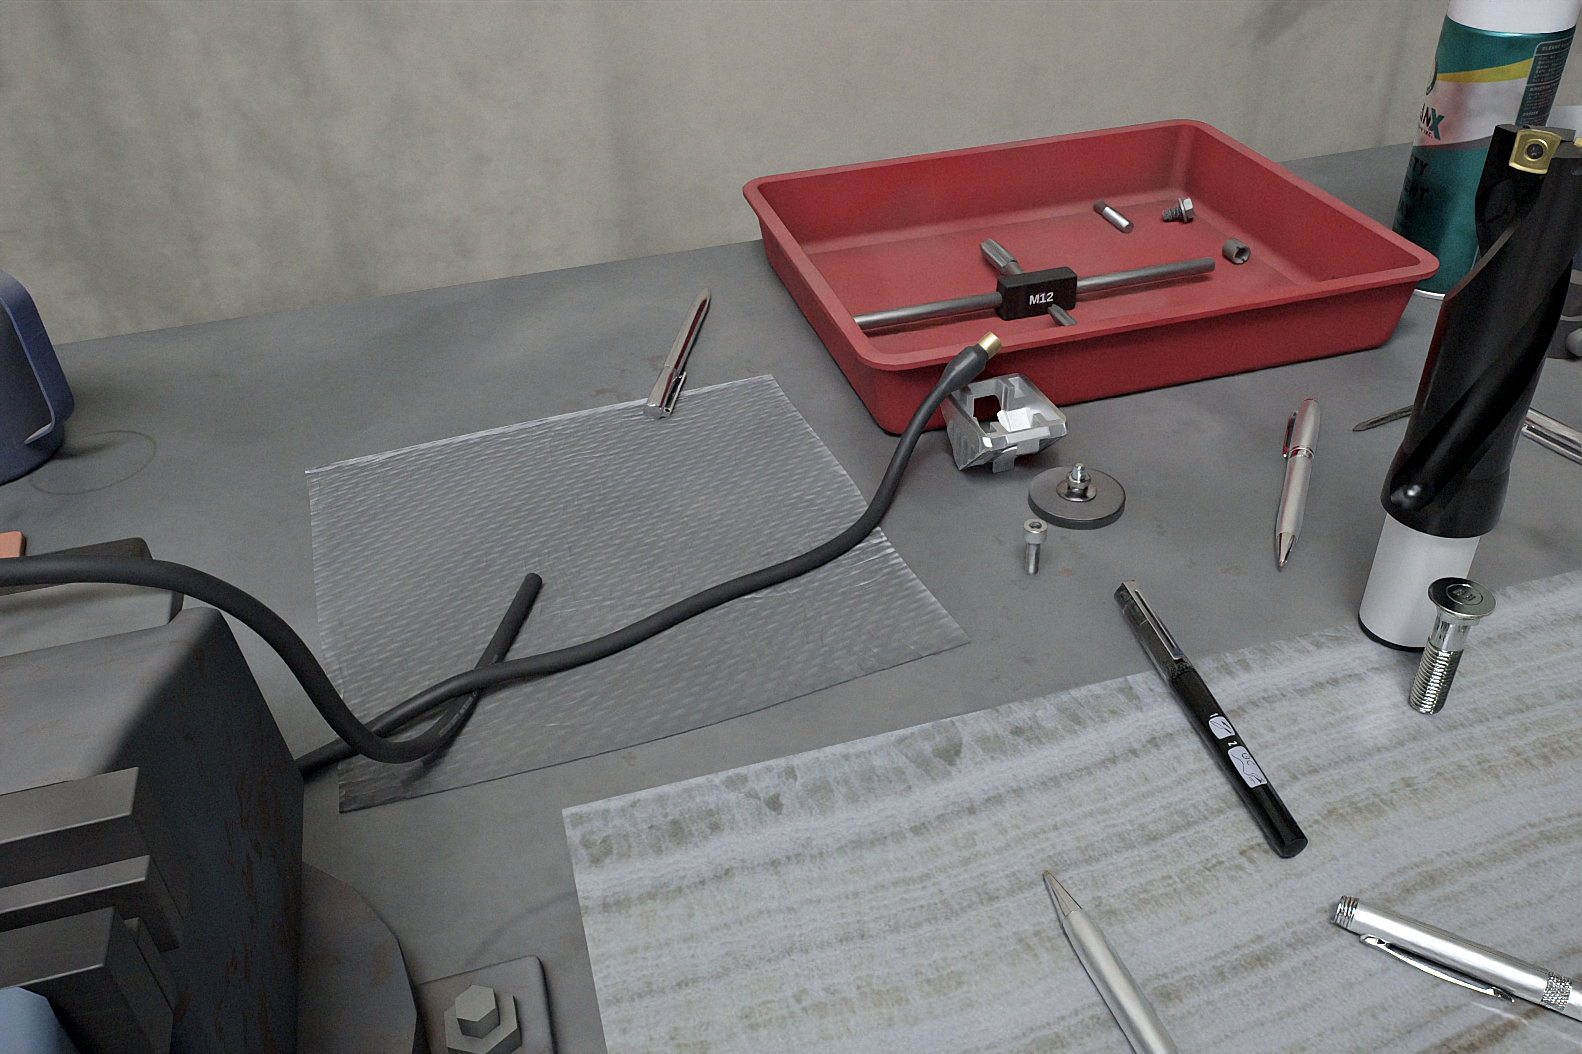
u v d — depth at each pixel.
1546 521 0.560
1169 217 0.822
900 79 0.826
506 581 0.550
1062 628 0.514
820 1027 0.373
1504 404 0.434
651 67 0.779
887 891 0.411
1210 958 0.387
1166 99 0.887
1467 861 0.413
